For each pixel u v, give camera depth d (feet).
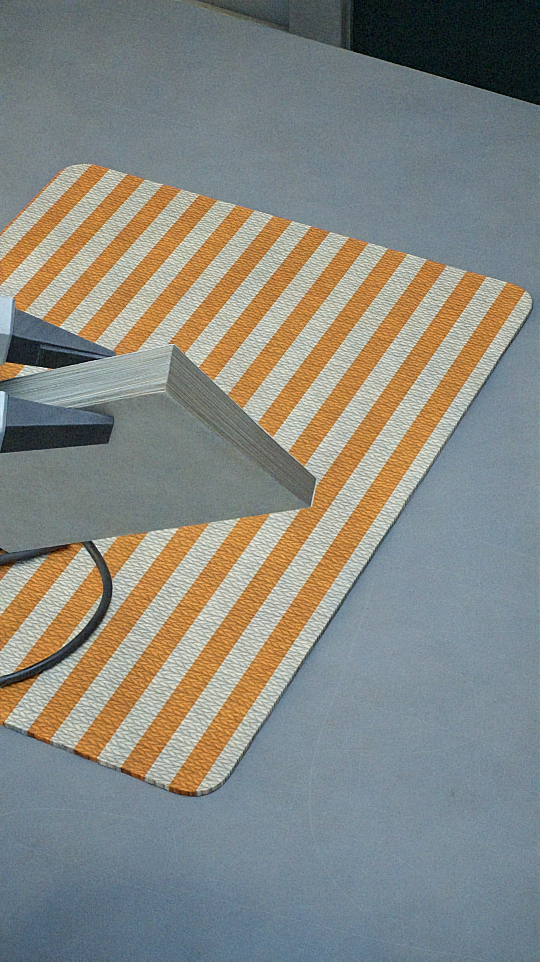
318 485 4.497
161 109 5.523
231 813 3.904
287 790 3.940
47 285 4.988
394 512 4.436
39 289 4.978
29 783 3.959
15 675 4.105
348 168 5.327
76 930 3.726
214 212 5.181
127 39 5.764
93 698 4.086
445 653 4.175
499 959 3.672
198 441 2.966
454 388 4.711
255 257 5.053
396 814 3.897
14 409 2.889
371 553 4.353
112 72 5.650
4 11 5.875
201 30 5.791
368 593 4.292
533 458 4.567
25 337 3.001
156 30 5.794
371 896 3.769
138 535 4.398
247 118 5.489
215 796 3.932
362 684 4.121
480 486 4.508
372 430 4.616
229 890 3.782
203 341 4.836
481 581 4.311
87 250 5.081
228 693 4.091
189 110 5.518
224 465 3.017
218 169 5.331
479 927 3.719
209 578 4.308
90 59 5.696
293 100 5.545
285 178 5.301
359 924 3.727
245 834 3.869
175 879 3.800
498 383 4.742
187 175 5.315
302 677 4.135
